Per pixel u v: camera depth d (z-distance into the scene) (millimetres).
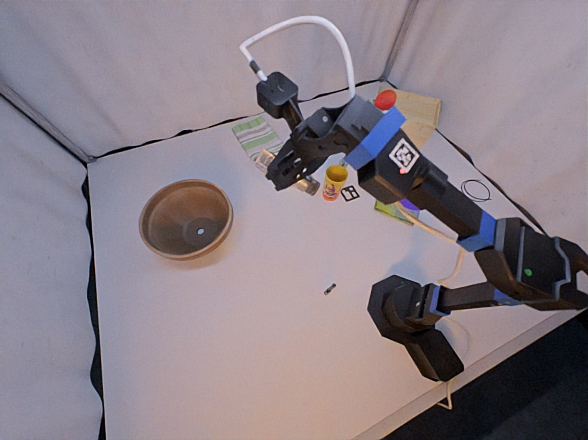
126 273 705
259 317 655
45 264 576
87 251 718
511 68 719
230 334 634
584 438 1209
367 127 227
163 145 945
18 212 551
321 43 900
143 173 878
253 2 706
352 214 813
